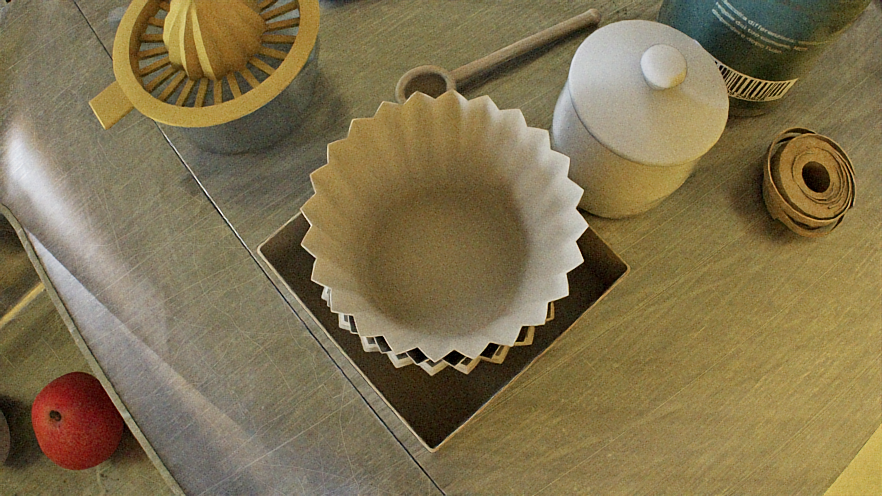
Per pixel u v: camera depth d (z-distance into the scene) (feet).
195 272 1.214
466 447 1.134
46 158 1.277
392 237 1.068
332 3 1.368
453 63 1.328
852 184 1.175
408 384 1.157
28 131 1.295
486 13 1.362
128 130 1.292
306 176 1.263
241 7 1.066
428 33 1.347
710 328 1.189
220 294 1.203
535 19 1.359
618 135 0.973
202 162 1.271
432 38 1.344
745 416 1.145
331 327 1.183
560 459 1.128
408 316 1.035
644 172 1.011
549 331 1.182
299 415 1.147
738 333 1.186
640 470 1.122
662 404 1.152
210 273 1.214
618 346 1.180
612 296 1.204
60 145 1.285
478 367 1.165
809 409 1.146
